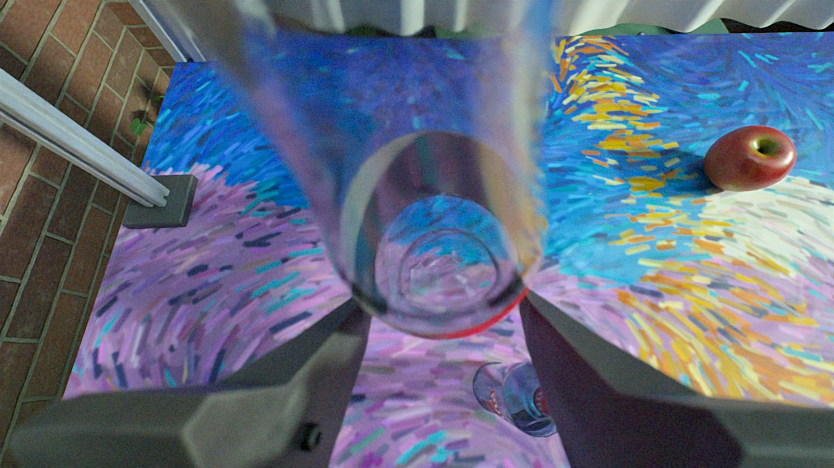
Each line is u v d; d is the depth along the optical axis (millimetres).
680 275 339
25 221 699
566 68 453
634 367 72
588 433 77
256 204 362
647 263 344
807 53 475
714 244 354
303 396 76
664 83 446
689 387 66
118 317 312
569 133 409
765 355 310
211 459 50
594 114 422
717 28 845
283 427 69
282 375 73
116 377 292
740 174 338
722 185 360
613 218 364
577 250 348
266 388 63
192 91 424
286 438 70
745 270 343
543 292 329
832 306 329
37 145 733
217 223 352
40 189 733
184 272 331
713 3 451
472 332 76
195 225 351
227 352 302
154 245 341
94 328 308
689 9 461
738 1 480
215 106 415
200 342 305
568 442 87
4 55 682
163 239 344
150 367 296
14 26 704
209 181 372
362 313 110
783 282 338
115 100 946
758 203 375
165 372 294
